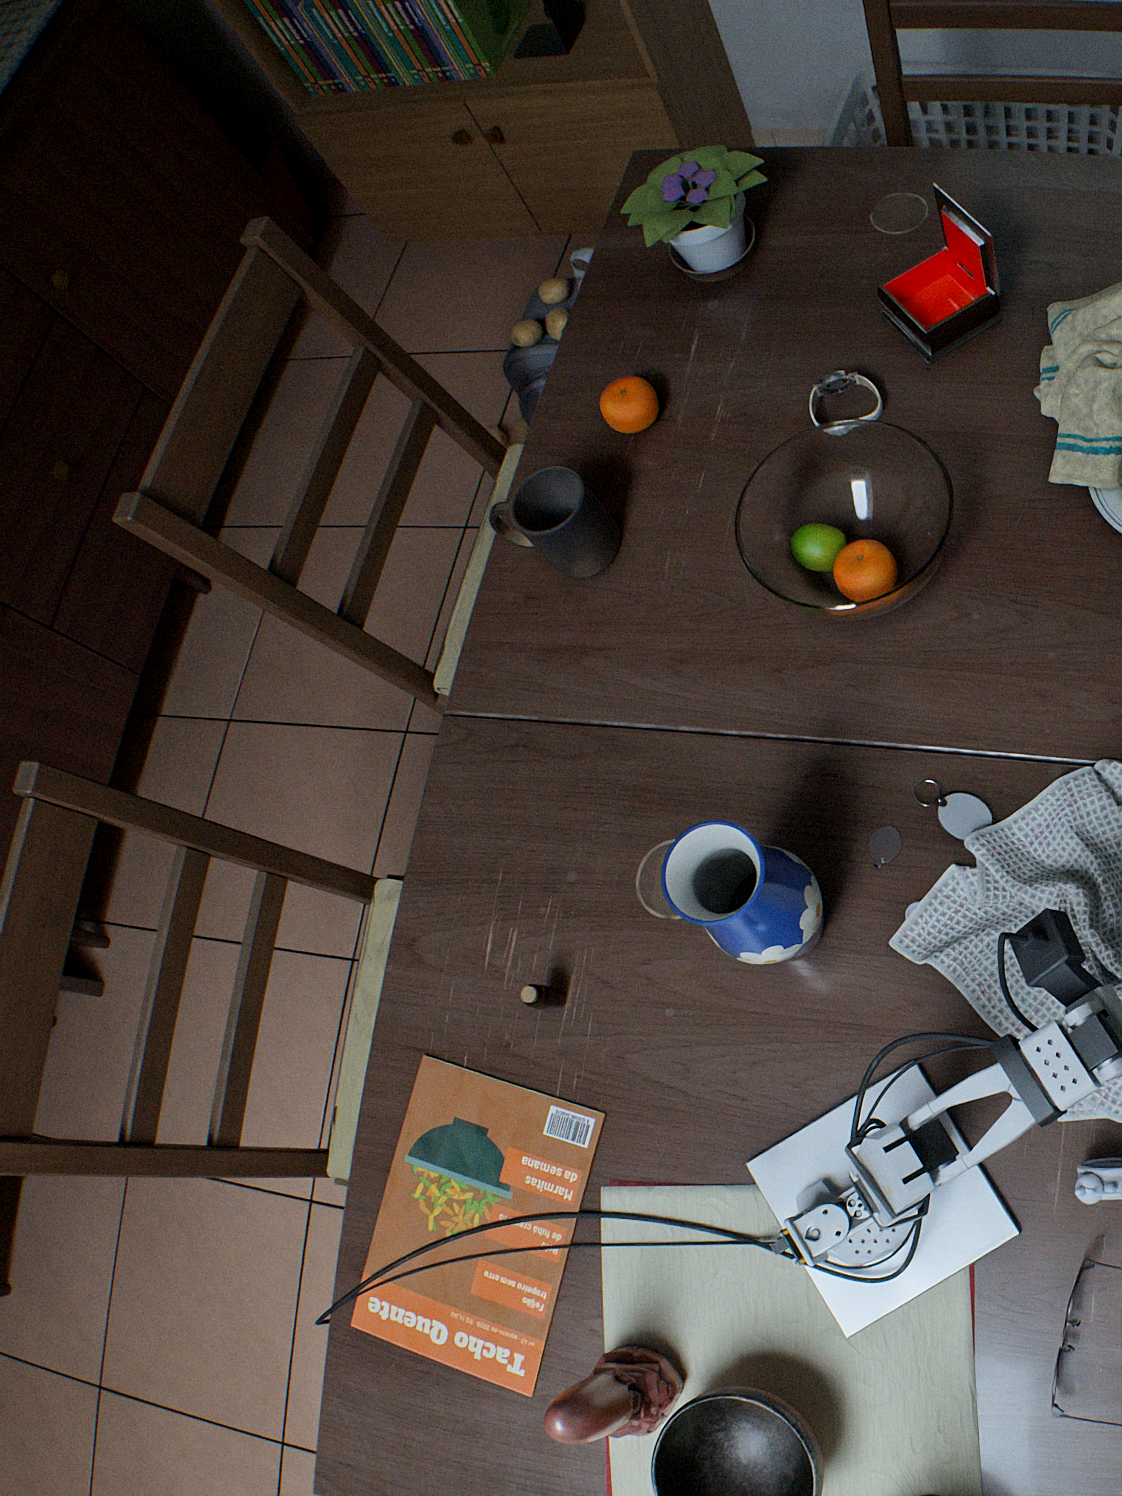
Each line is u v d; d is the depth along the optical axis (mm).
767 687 1052
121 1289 1608
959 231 1054
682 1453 856
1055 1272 933
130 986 1732
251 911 1141
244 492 1965
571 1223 932
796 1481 870
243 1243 1635
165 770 1827
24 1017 849
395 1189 935
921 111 2033
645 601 1073
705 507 1097
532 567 1082
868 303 1157
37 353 1379
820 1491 821
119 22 1350
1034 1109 706
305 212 2066
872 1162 722
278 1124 1682
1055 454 1089
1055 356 1115
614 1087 964
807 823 1021
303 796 1816
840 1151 945
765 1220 938
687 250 1112
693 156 1075
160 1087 1007
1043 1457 897
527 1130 950
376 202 1904
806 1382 908
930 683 1053
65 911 892
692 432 1118
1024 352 1141
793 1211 932
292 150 2071
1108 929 967
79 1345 1581
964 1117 963
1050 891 955
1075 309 1127
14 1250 1615
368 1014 1265
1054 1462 896
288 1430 1566
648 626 1066
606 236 1186
